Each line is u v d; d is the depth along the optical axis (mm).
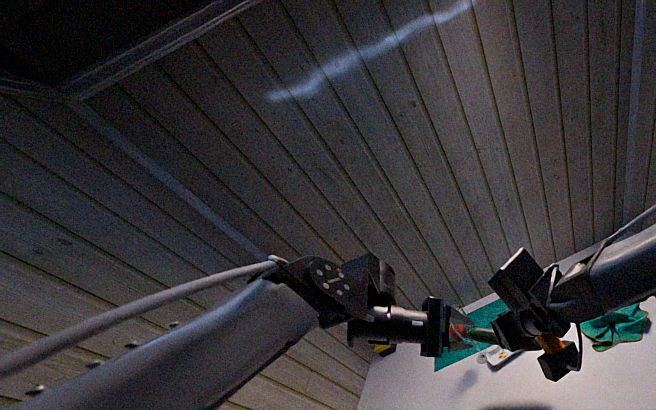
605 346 595
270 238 670
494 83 591
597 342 602
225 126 516
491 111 625
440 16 501
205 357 147
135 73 445
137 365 124
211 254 564
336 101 538
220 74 472
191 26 421
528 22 541
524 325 341
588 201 866
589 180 816
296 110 530
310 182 616
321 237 703
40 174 373
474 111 615
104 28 471
